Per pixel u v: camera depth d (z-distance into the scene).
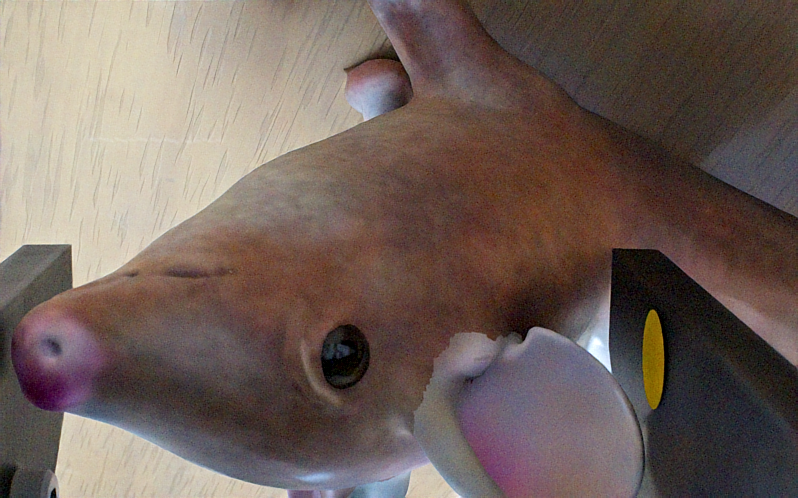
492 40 0.146
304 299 0.118
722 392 0.099
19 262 0.128
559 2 0.160
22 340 0.109
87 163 0.186
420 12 0.142
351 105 0.169
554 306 0.135
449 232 0.127
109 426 0.248
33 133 0.181
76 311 0.109
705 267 0.148
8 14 0.163
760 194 0.189
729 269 0.149
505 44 0.166
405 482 0.137
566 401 0.127
